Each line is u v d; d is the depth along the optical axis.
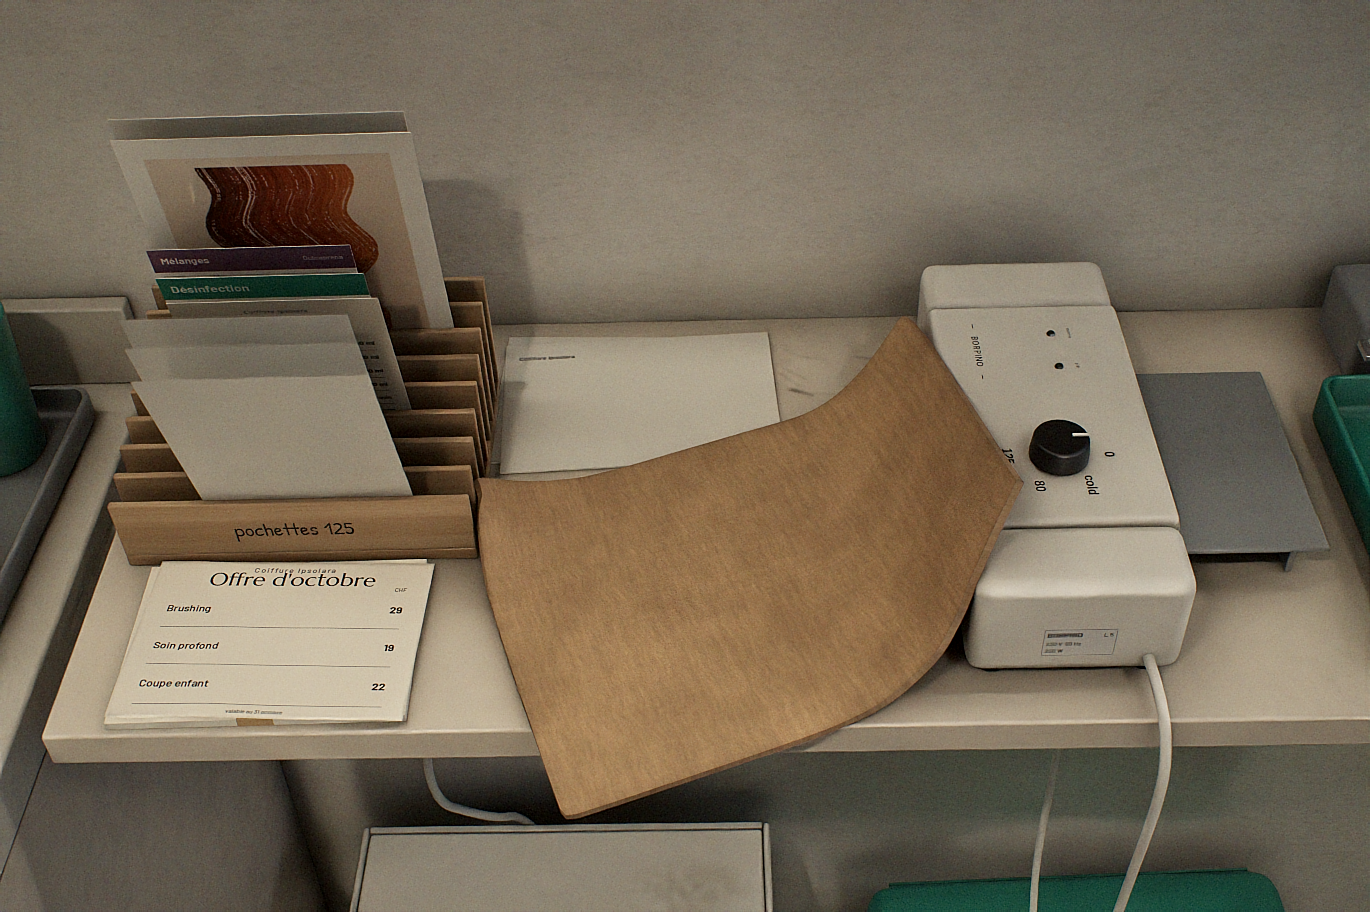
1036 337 0.899
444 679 0.821
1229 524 0.843
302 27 0.893
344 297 0.832
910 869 1.447
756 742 0.781
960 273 0.943
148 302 1.022
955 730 0.794
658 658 0.821
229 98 0.923
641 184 0.961
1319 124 0.932
